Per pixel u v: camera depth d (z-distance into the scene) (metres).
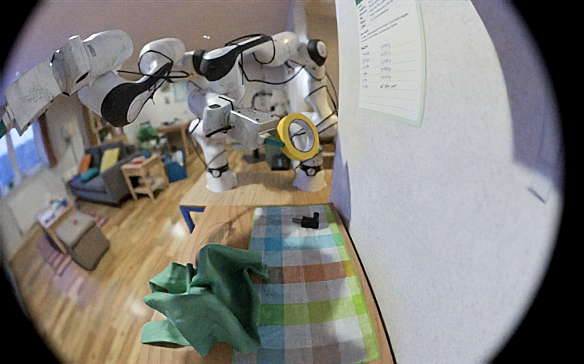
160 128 3.273
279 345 0.165
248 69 3.436
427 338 0.077
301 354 0.148
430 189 0.152
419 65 0.140
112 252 1.012
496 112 0.051
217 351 0.148
